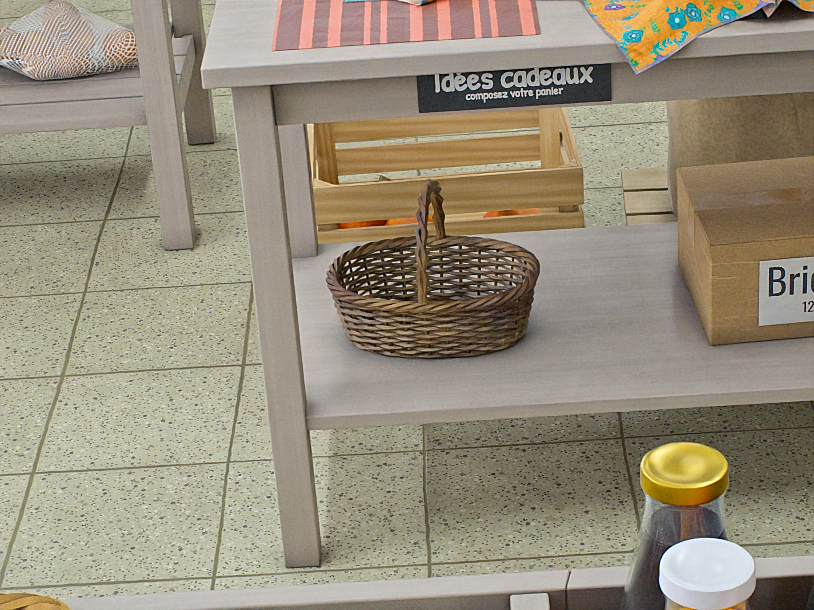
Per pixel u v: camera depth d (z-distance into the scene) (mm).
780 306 2833
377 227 3324
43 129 3707
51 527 3000
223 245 3798
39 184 4101
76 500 3060
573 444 3106
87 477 3115
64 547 2952
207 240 3821
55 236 3881
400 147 3619
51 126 3705
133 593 2841
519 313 2953
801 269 2808
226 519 2988
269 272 2652
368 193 3294
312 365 2885
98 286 3683
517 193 3304
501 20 2564
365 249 2985
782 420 3127
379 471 3076
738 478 2994
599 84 2547
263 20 2625
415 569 2846
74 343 3498
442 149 3624
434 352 2871
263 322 2686
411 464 3087
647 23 2483
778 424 3118
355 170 3636
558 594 1336
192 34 4114
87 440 3212
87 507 3041
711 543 1157
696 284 2916
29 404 3324
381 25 2577
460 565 2848
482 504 2978
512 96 2554
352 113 2564
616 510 2942
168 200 3745
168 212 3756
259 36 2574
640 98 2557
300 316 3017
